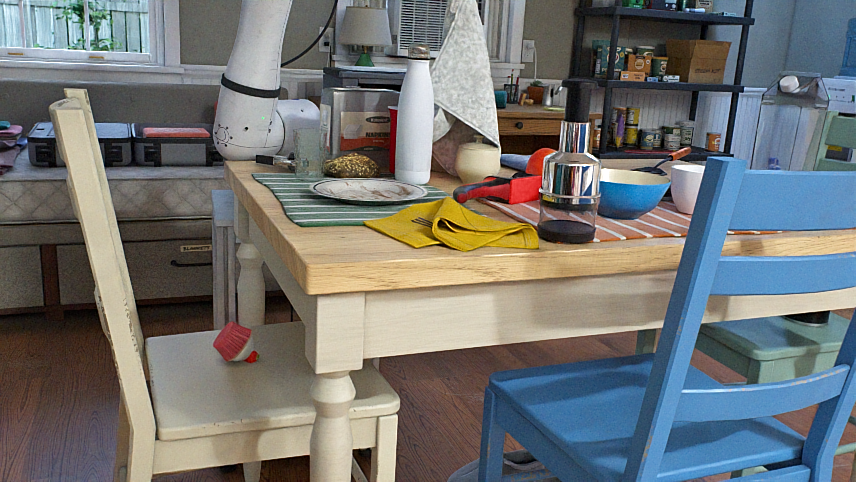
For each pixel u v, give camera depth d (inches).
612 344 109.84
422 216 44.90
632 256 43.47
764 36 184.60
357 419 48.76
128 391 43.10
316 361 38.62
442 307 41.51
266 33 61.65
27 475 70.10
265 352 55.81
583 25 162.45
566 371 55.49
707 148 169.22
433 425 83.56
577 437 46.06
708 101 183.03
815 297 52.21
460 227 42.60
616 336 113.05
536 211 50.69
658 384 37.91
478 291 42.10
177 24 135.06
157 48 137.08
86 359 95.09
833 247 49.36
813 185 34.77
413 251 39.71
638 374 55.68
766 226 35.20
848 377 43.03
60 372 91.15
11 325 104.33
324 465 40.62
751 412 39.90
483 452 55.05
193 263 108.07
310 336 39.45
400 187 53.62
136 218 105.71
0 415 80.46
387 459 49.84
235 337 52.75
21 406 82.59
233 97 62.96
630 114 170.68
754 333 65.47
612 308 45.90
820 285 37.57
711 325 66.84
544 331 44.46
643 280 46.23
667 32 174.08
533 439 49.52
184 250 108.66
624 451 44.75
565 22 163.89
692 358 106.38
